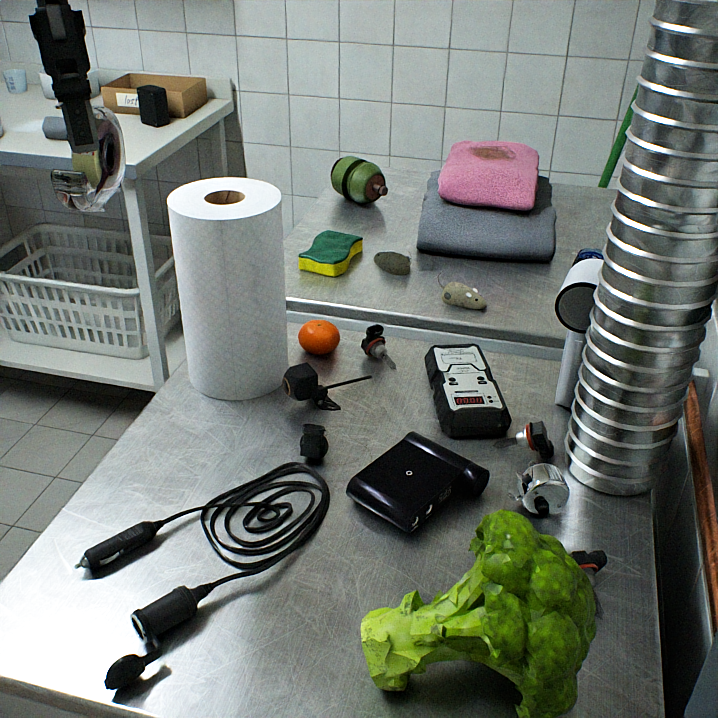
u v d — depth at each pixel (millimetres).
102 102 2290
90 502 795
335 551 742
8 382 2679
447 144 2251
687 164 617
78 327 2358
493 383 919
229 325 885
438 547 746
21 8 2378
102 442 2411
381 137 2292
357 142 2319
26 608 685
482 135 2211
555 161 2195
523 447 871
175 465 843
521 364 1011
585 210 1441
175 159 2510
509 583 548
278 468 834
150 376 2317
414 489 768
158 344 2166
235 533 760
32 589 702
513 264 1253
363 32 2150
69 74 676
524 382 977
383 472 789
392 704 610
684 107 598
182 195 871
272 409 928
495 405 883
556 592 543
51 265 2876
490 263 1256
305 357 1023
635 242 671
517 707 574
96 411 2543
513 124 2173
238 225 823
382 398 947
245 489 808
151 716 601
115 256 2586
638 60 2008
